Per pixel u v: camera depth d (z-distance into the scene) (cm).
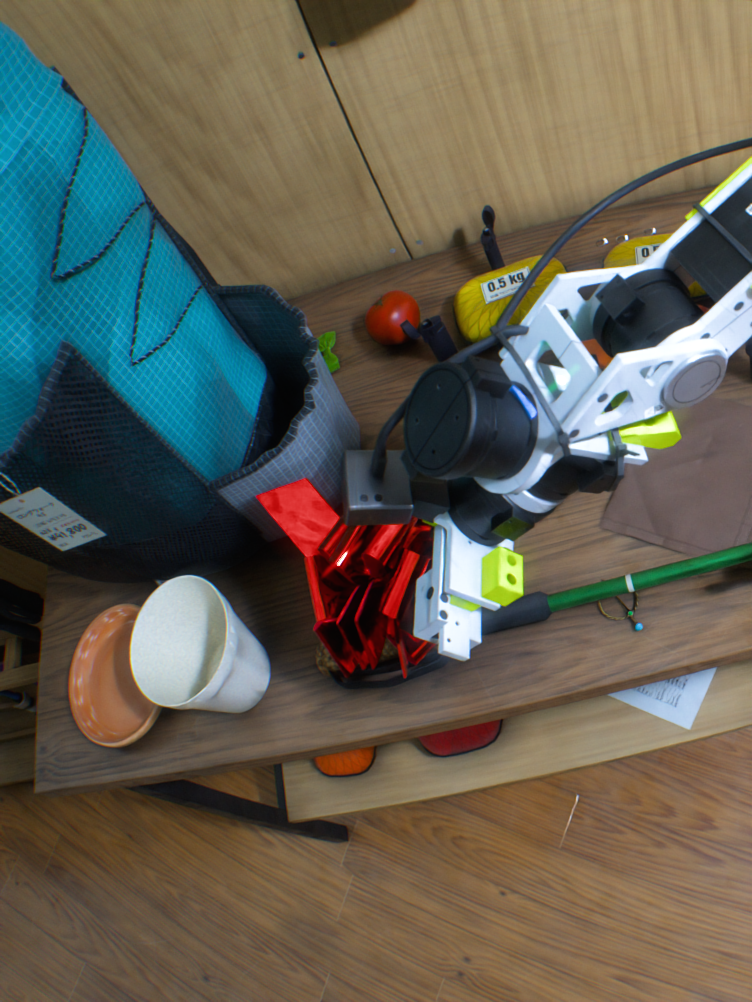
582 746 119.1
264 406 71.6
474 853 131.4
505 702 70.2
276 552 77.3
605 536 77.3
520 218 95.5
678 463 80.2
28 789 132.1
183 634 67.7
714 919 126.3
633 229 95.5
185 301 57.7
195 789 90.4
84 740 67.3
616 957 123.3
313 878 128.2
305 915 124.7
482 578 51.8
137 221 49.9
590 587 71.9
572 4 72.4
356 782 116.3
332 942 122.7
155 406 54.9
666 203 97.4
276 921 123.8
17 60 36.0
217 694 62.1
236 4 58.7
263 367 71.9
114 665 70.4
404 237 92.2
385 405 85.1
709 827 133.5
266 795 135.1
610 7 73.9
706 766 138.3
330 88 71.3
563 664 71.7
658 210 96.8
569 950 123.8
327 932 123.5
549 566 76.1
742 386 84.6
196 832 130.7
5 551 114.1
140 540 58.5
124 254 48.7
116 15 54.0
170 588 64.5
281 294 92.9
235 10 59.2
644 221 96.0
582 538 77.3
